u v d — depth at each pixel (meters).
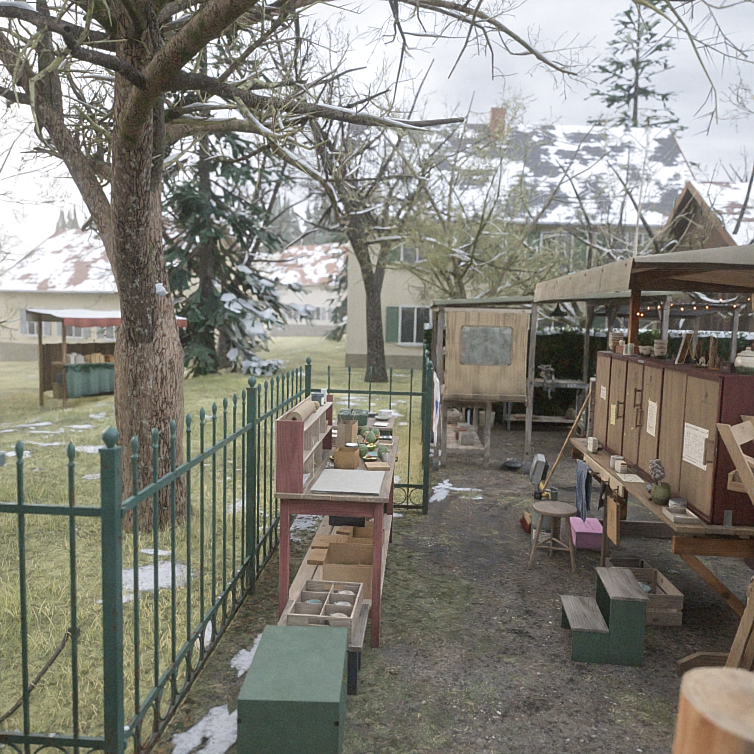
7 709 2.954
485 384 11.337
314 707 2.428
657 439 4.086
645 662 3.538
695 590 4.509
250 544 4.208
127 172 4.651
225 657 3.459
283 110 3.765
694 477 3.513
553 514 4.676
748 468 2.875
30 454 8.041
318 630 2.968
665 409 3.993
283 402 5.095
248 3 3.467
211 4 3.602
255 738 2.441
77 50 3.165
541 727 2.951
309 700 2.430
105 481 2.235
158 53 3.963
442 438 7.921
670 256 3.081
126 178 4.667
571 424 11.506
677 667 3.419
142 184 4.731
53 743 2.387
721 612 4.177
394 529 5.619
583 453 5.131
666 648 3.696
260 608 4.051
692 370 3.554
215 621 3.509
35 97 5.583
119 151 4.590
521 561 4.959
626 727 2.967
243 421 3.960
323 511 3.568
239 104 4.004
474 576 4.648
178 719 2.937
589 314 10.893
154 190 5.509
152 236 5.471
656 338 11.071
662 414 4.039
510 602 4.239
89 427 9.941
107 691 2.307
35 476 7.009
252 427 4.136
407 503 6.116
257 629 3.774
